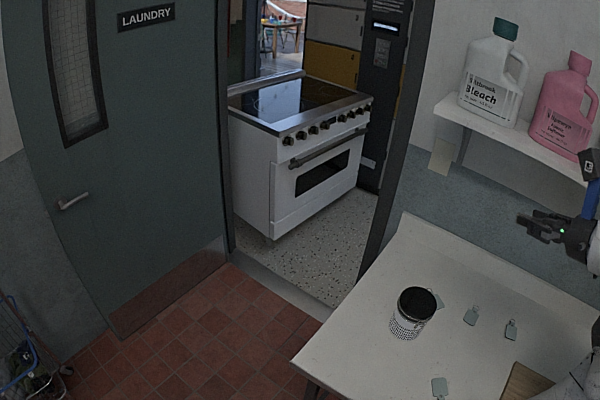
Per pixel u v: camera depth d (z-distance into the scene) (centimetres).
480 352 80.7
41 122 84.7
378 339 85.8
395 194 117.1
